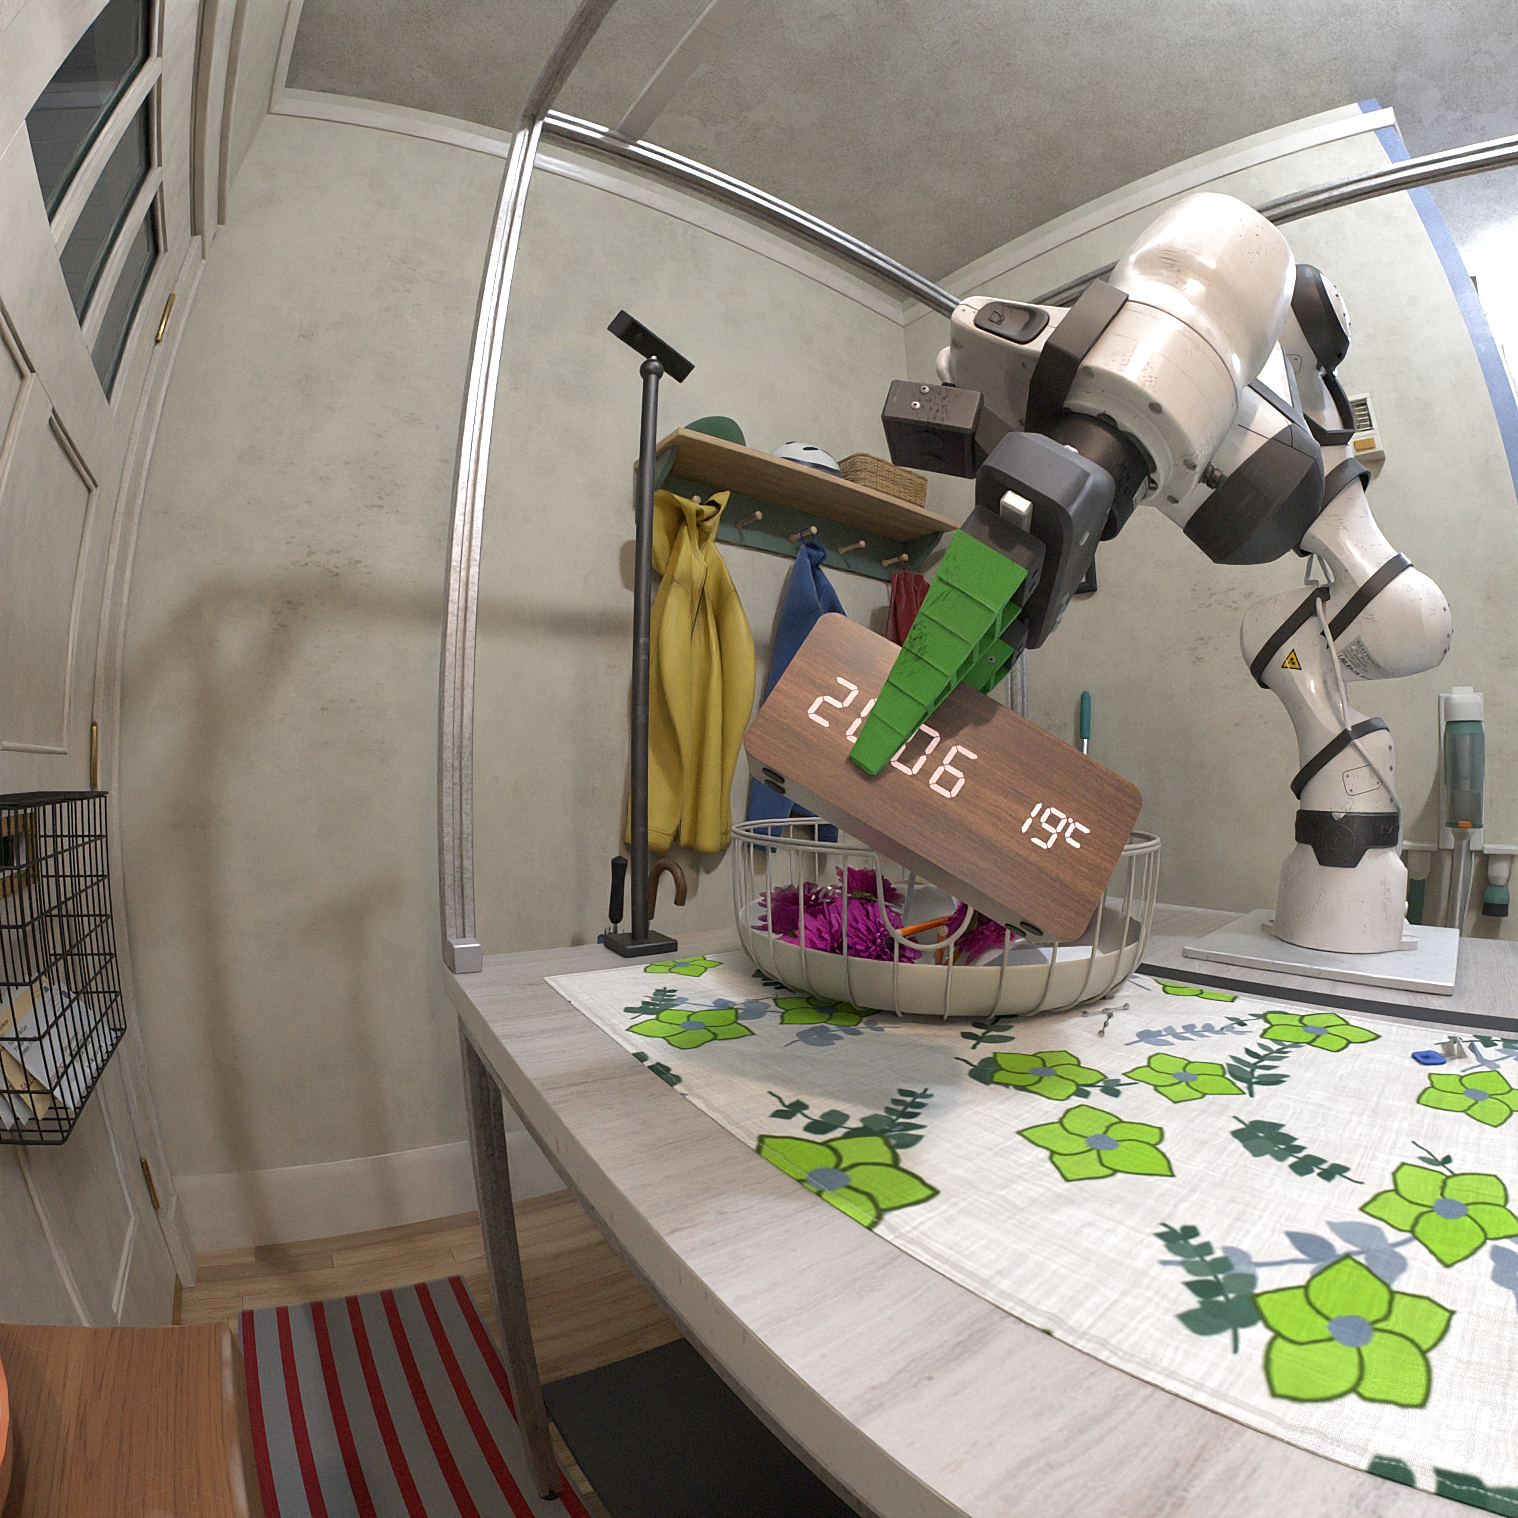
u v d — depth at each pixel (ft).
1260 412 0.957
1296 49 2.326
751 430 5.896
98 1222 2.031
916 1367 0.565
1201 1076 1.177
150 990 3.348
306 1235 3.761
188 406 3.344
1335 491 1.698
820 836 6.127
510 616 4.732
